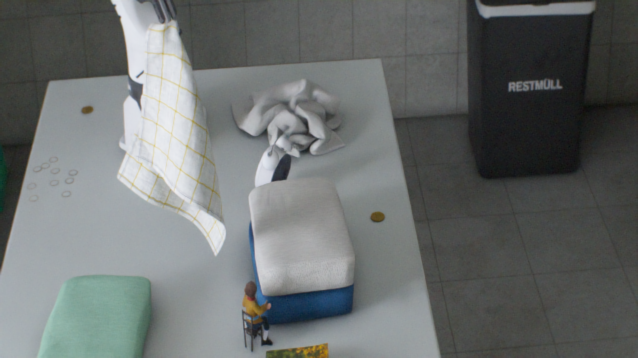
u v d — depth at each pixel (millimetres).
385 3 4316
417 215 3996
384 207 2317
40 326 2056
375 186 2375
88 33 4271
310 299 2032
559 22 3925
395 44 4381
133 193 2376
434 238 3892
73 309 2010
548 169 4156
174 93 1909
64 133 2566
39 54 4286
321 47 4363
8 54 4277
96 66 4323
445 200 4061
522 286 3682
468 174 4184
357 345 2001
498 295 3651
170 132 1930
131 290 2043
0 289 2140
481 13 3911
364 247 2217
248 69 2770
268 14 4298
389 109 2611
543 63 3983
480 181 4147
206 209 1945
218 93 2685
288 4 4289
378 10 4324
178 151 1927
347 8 4312
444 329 3533
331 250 2031
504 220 3961
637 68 4492
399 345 1998
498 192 4091
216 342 2015
